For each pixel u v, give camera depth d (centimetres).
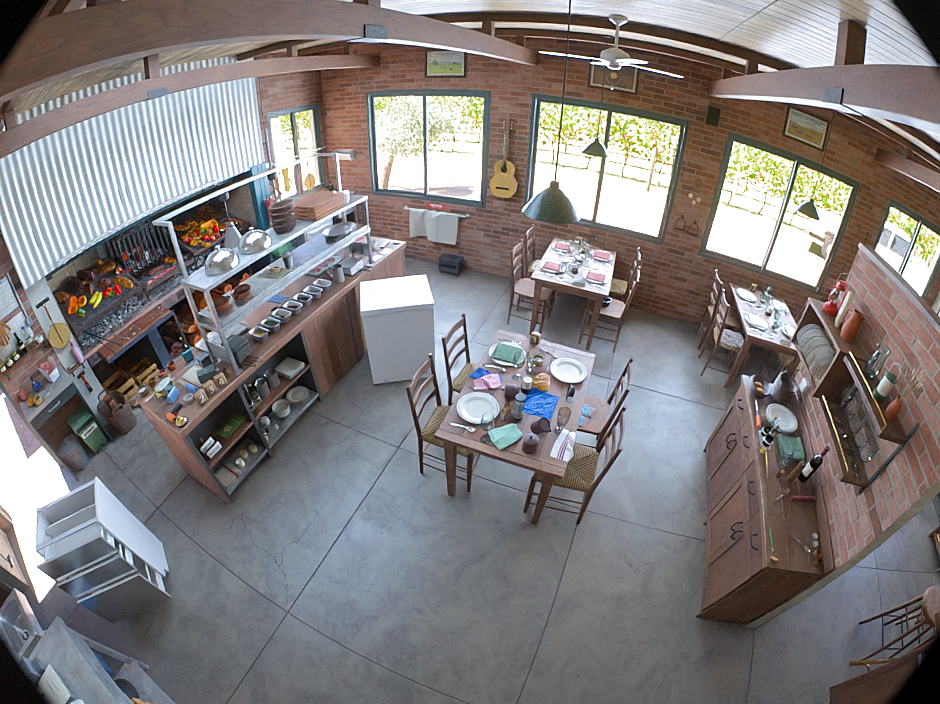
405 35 156.5
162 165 297.6
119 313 325.8
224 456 278.9
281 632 193.1
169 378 228.0
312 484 285.8
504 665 188.3
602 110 378.6
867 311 159.2
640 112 358.8
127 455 282.4
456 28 195.4
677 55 263.7
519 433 236.3
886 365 134.6
